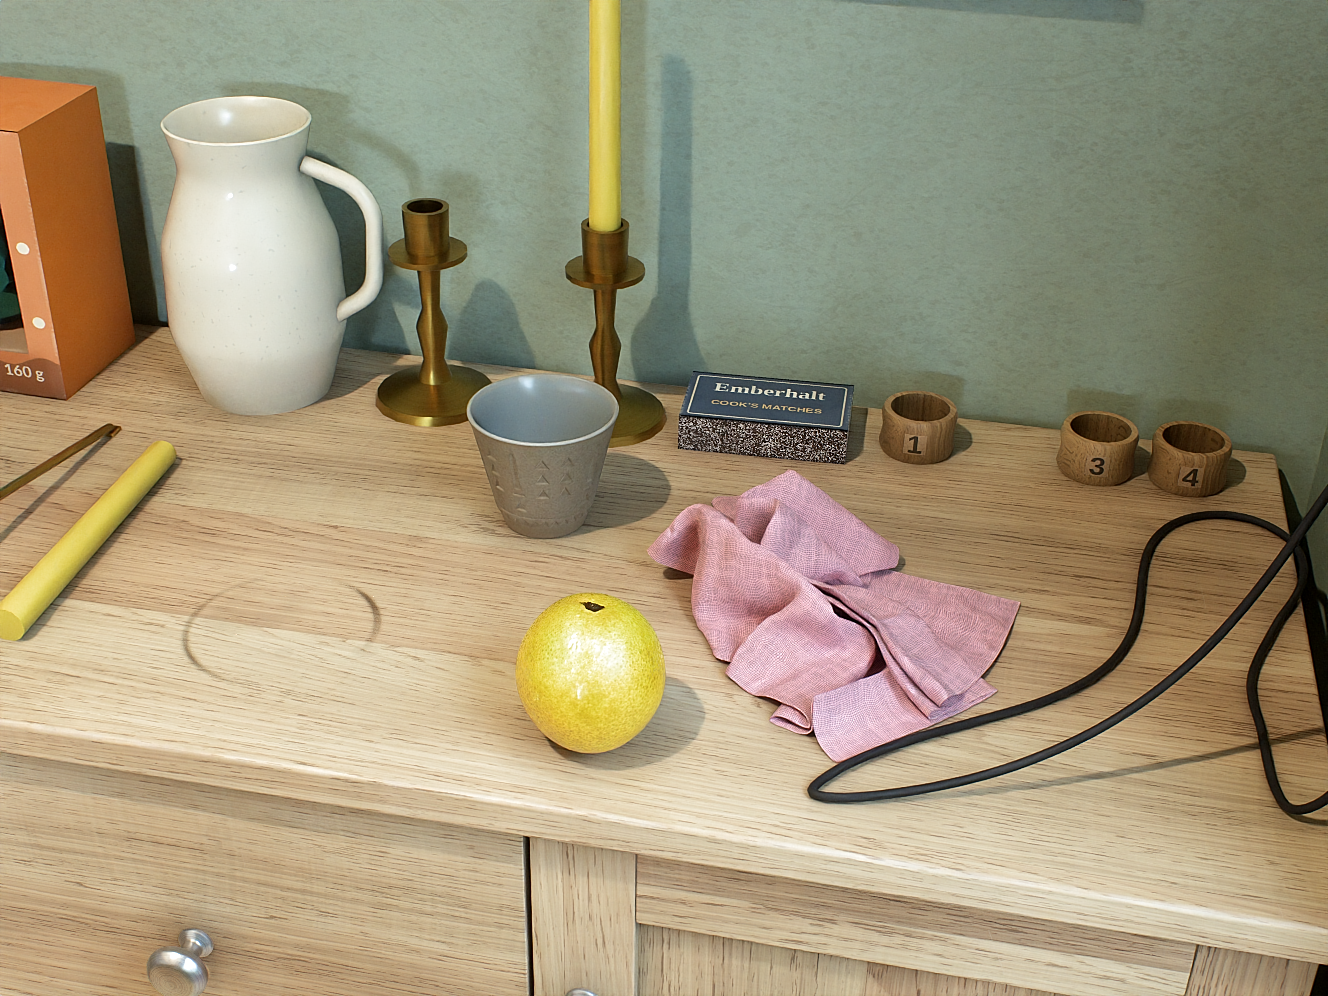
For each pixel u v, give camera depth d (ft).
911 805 2.765
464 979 3.042
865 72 3.570
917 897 2.677
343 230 4.007
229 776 2.851
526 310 4.015
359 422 3.809
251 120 3.768
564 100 3.736
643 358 4.016
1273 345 3.687
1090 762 2.865
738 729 2.920
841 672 2.999
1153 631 3.190
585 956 2.950
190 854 3.024
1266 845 2.702
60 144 3.702
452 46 3.726
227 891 3.053
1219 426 3.807
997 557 3.394
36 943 3.234
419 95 3.799
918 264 3.759
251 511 3.483
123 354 4.068
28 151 3.592
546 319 4.016
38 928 3.210
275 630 3.136
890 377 3.911
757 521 3.208
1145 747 2.902
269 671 3.031
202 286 3.632
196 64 3.871
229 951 3.133
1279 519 3.539
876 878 2.674
